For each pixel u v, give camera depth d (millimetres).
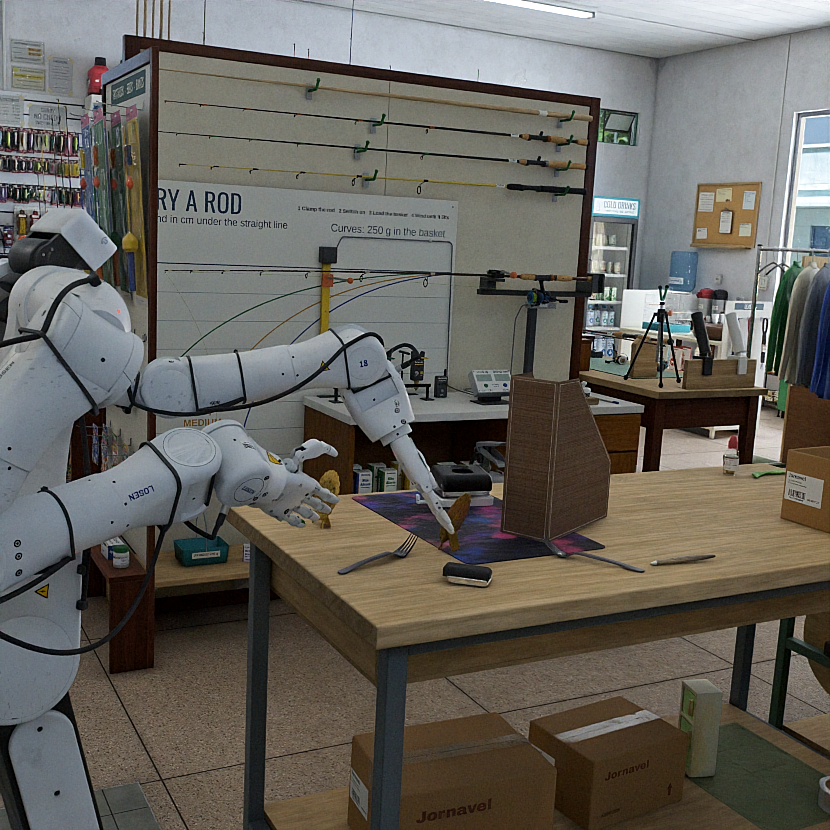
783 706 3016
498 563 1811
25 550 1124
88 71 8301
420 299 4080
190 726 2977
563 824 2209
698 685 2440
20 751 1352
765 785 2413
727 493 2428
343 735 2970
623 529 2072
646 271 11295
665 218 10999
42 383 1080
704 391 4209
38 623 1303
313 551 1825
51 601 1308
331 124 3802
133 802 2564
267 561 2098
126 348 1132
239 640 3615
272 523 1986
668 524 2127
